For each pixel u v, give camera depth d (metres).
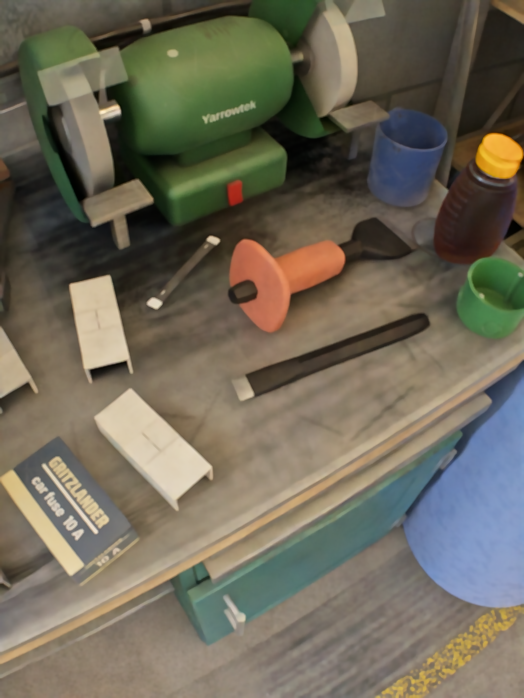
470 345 0.570
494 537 0.940
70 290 0.593
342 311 0.588
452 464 1.003
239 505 0.472
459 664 1.111
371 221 0.649
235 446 0.502
